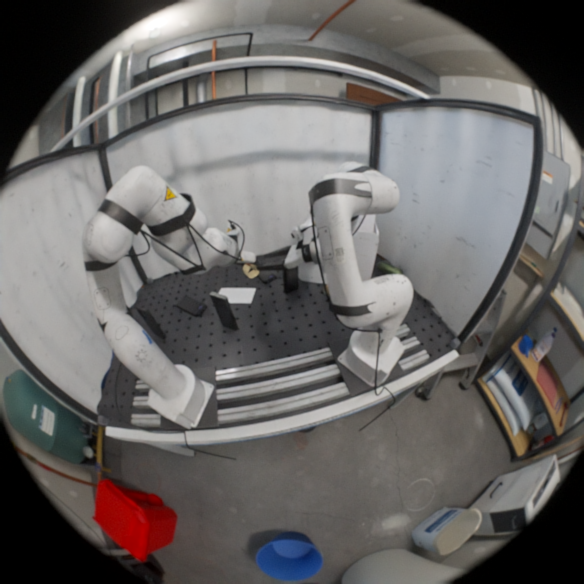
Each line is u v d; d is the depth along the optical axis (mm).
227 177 745
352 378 482
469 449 701
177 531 383
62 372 253
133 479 570
